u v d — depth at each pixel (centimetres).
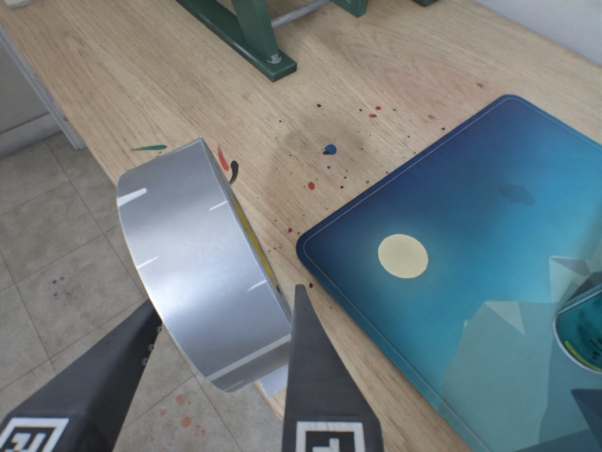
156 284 13.7
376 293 32.9
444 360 30.0
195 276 13.8
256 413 101.8
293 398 10.9
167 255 13.9
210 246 13.9
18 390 103.9
